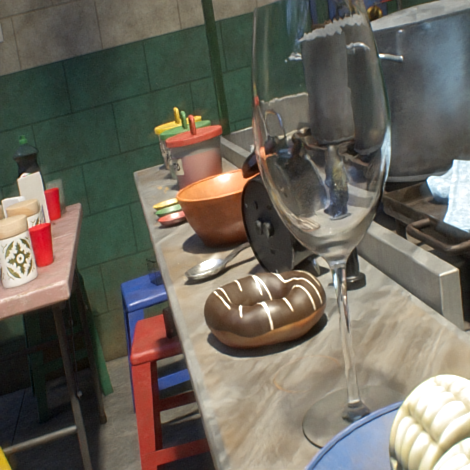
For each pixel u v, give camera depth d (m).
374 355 0.539
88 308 3.014
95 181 3.271
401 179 1.221
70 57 3.167
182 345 0.658
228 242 0.909
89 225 3.295
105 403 2.986
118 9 3.180
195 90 3.305
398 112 1.194
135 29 3.208
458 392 0.331
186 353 0.632
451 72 1.150
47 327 3.324
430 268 0.600
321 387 0.513
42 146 3.199
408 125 1.188
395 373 0.506
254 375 0.556
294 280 0.625
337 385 0.510
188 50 3.271
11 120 3.154
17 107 3.152
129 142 3.277
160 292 2.528
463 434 0.307
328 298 0.670
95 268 3.331
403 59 1.167
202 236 0.922
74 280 2.709
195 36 3.269
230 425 0.493
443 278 0.583
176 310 0.739
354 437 0.394
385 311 0.610
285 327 0.578
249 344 0.585
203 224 0.900
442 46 1.142
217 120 3.348
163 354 2.049
